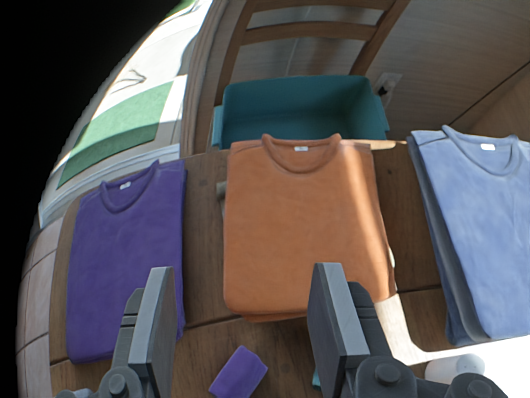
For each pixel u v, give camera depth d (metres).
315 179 0.484
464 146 0.595
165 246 0.374
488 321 0.526
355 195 0.506
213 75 0.706
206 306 0.416
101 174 0.829
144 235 0.360
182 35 1.005
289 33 0.625
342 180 0.502
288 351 0.461
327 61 0.877
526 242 0.607
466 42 0.950
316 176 0.485
